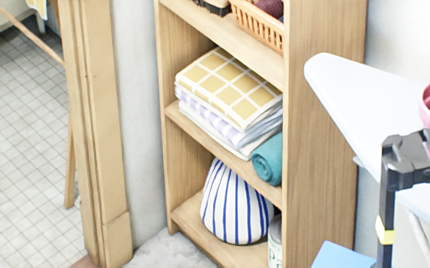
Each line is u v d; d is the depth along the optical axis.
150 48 3.234
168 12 3.165
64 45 3.120
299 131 2.887
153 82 3.299
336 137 3.026
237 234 3.375
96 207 3.353
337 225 3.213
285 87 2.784
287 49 2.720
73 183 3.652
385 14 2.872
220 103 3.124
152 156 3.427
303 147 2.929
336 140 3.032
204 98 3.163
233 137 3.087
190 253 3.524
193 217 3.507
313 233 3.134
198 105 3.196
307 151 2.950
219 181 3.344
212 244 3.420
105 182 3.290
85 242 3.529
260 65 2.855
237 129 3.102
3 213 3.679
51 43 4.364
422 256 3.118
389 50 2.911
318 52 2.811
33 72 4.231
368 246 3.302
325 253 2.519
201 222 3.490
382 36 2.912
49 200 3.718
